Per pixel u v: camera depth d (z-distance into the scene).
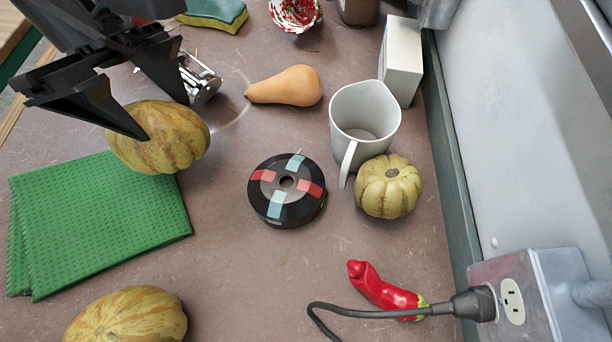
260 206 0.374
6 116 0.399
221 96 0.487
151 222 0.369
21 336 0.306
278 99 0.479
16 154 0.381
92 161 0.385
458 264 0.419
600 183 0.222
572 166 0.247
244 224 0.404
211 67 0.508
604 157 0.219
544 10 0.282
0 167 0.370
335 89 0.547
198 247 0.379
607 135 0.217
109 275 0.345
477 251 0.384
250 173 0.438
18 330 0.307
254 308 0.362
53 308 0.321
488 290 0.268
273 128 0.481
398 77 0.486
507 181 0.335
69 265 0.332
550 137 0.272
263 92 0.472
